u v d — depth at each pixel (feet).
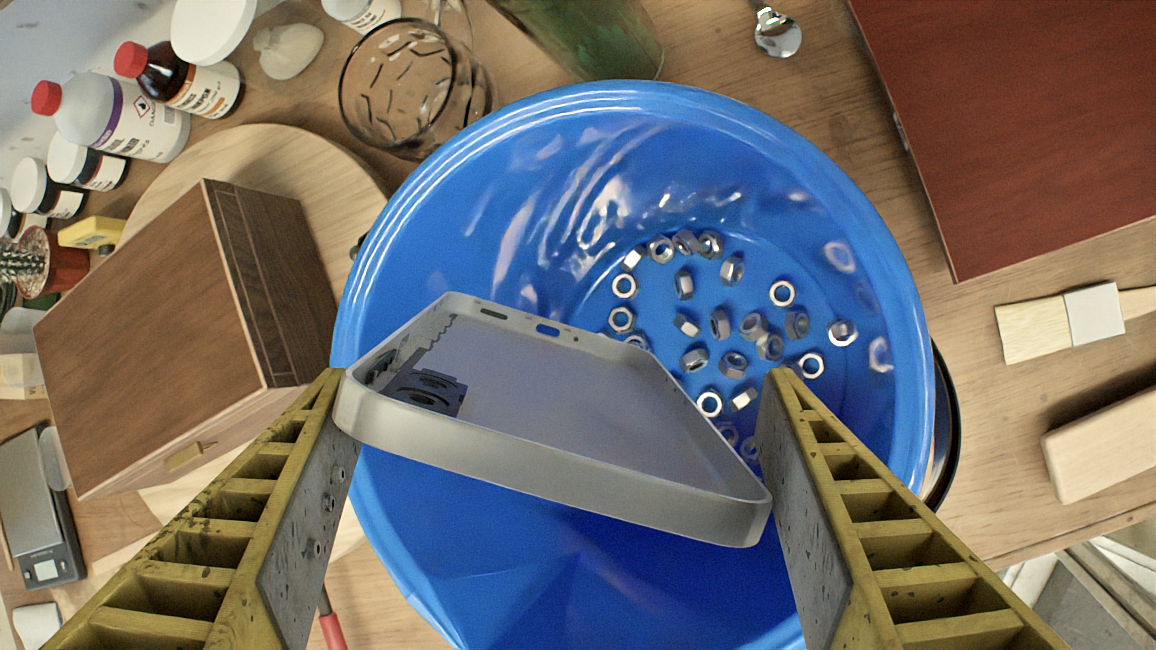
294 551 0.353
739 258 1.797
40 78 2.241
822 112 1.815
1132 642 3.174
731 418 1.844
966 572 0.310
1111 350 1.592
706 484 0.519
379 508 1.177
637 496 0.403
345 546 1.961
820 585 0.348
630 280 1.886
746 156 1.072
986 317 1.695
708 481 0.528
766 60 1.856
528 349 0.834
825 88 1.811
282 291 1.751
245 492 0.359
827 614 0.335
